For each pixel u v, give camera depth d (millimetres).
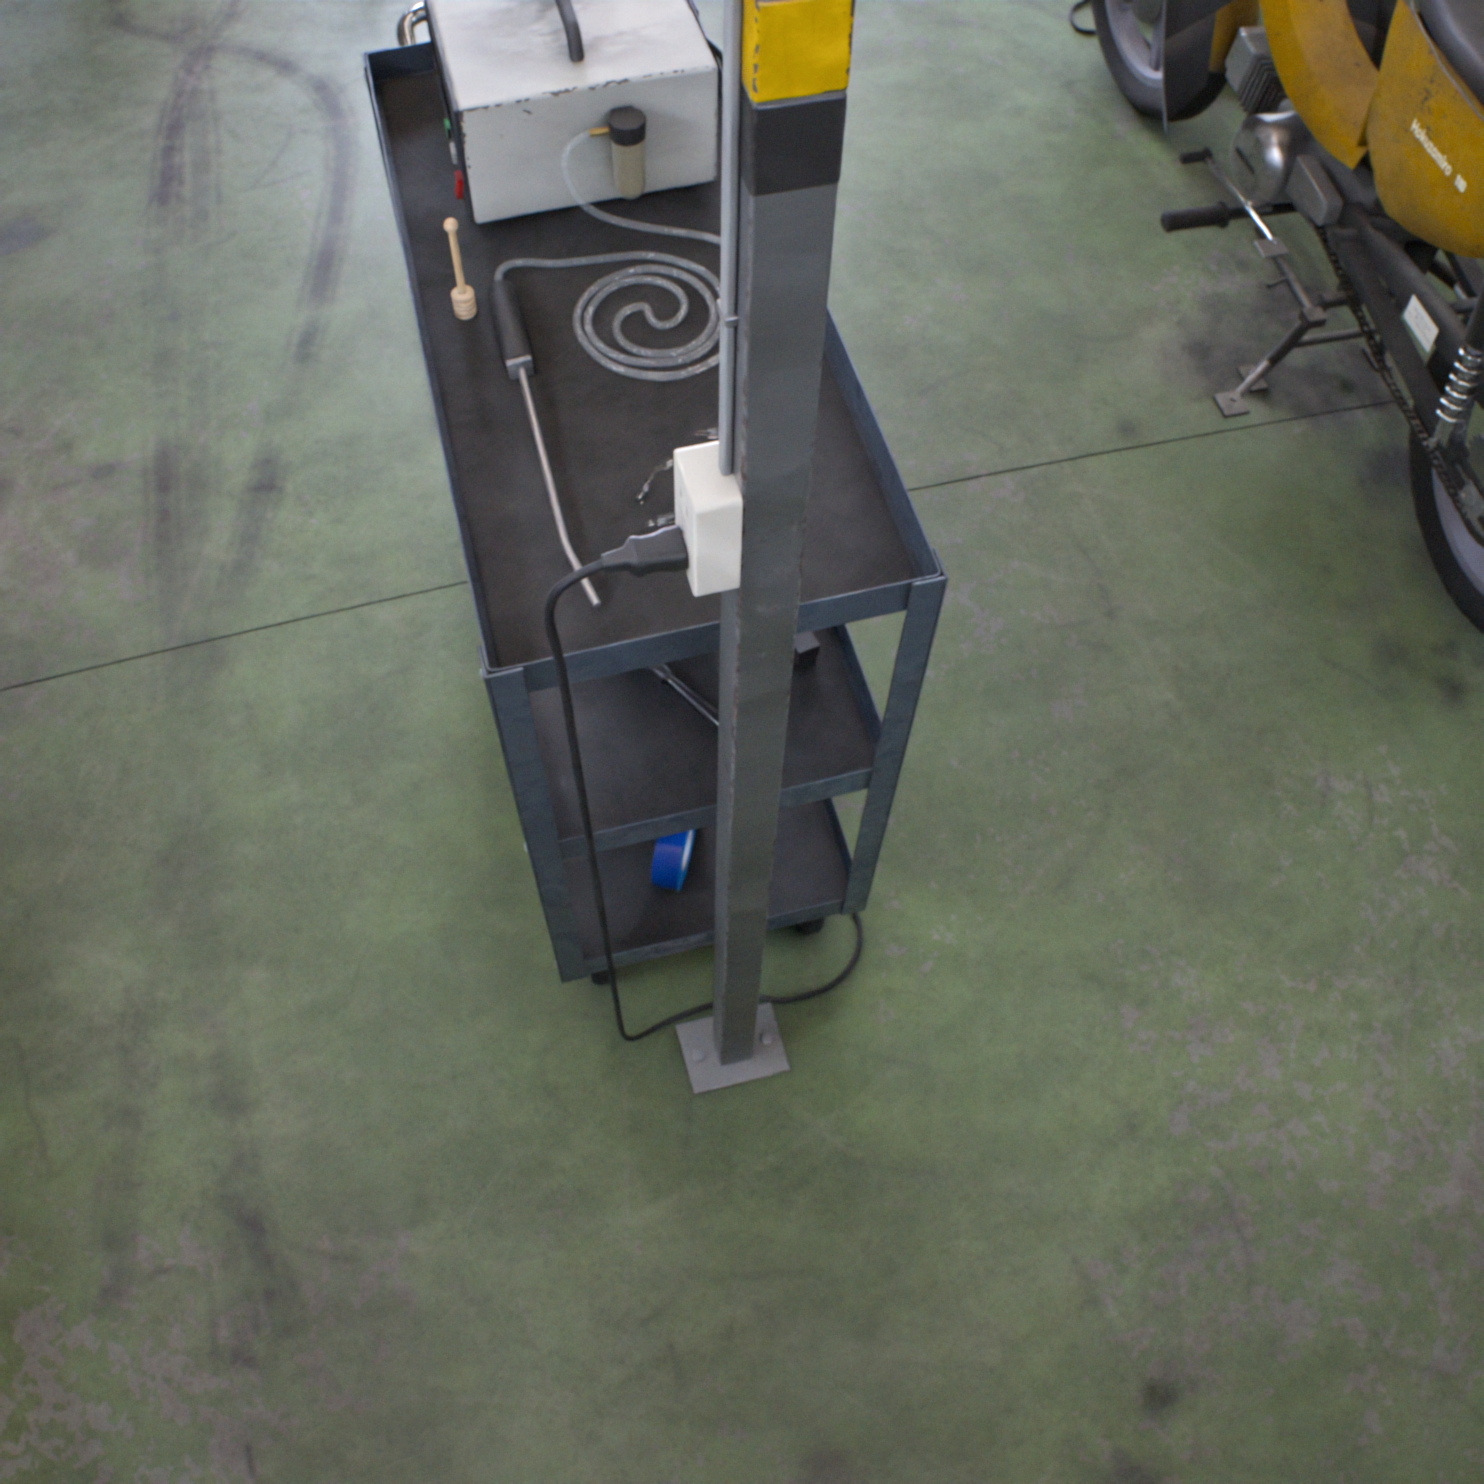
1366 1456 1512
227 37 2744
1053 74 2664
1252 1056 1749
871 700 1432
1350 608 2068
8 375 2300
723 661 990
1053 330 2327
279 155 2552
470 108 1226
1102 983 1798
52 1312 1596
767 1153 1700
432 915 1845
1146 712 1984
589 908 1705
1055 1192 1673
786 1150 1702
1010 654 2028
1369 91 1957
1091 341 2316
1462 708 1987
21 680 2013
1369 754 1951
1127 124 2593
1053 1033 1768
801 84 560
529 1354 1587
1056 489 2168
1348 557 2112
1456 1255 1620
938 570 1123
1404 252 1916
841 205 2468
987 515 2143
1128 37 2577
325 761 1950
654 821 1368
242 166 2540
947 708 1987
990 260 2404
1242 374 2278
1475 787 1926
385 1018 1779
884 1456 1532
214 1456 1524
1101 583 2086
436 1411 1555
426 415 2239
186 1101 1725
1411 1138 1693
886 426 2225
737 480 790
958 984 1799
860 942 1820
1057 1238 1647
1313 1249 1631
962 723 1976
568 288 1318
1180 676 2011
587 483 1208
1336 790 1925
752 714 1006
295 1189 1676
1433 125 1679
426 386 2268
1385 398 2269
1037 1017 1778
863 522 1188
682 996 1794
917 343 2309
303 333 2328
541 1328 1602
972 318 2337
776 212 619
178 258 2424
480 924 1839
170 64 2706
